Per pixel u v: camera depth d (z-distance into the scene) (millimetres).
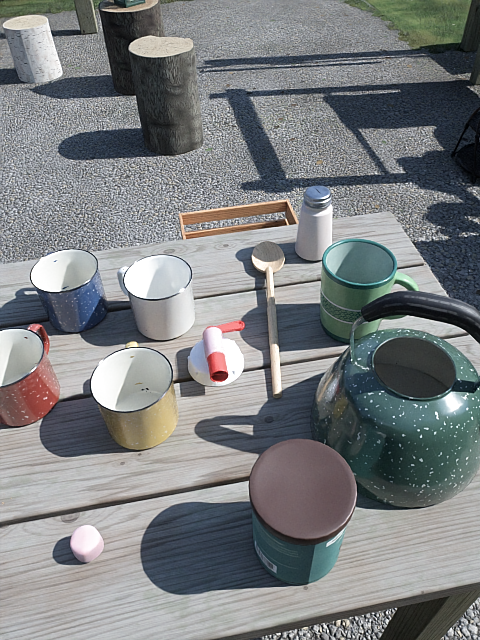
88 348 704
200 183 2372
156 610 479
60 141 2698
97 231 2144
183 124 2471
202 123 2785
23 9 4281
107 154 2587
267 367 680
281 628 479
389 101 2893
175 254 838
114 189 2362
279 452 460
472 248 1987
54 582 499
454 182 2307
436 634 804
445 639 1099
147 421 556
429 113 2776
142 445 584
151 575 500
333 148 2552
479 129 2237
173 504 549
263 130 2706
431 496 519
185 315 694
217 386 653
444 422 488
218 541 520
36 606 485
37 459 591
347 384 527
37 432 615
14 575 504
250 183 2358
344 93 2985
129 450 595
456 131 2629
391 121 2727
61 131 2776
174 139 2500
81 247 2074
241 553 512
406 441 490
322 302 677
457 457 503
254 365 675
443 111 2786
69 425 621
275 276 793
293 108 2873
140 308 670
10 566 510
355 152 2518
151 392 646
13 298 779
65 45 3694
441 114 2763
